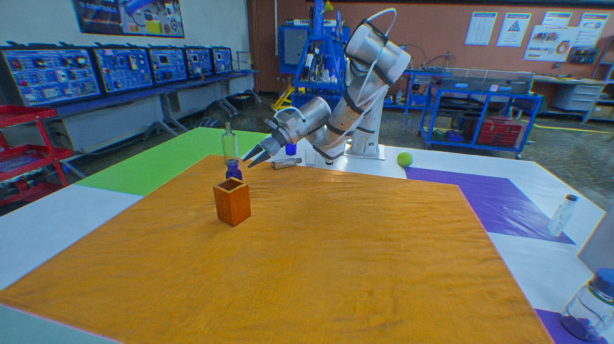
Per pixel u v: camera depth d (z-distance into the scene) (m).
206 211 0.796
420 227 0.760
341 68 6.250
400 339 0.461
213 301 0.517
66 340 0.437
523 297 0.549
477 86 3.193
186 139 1.387
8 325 0.454
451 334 0.472
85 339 0.440
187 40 4.381
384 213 0.820
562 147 4.056
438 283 0.577
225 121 4.715
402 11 5.883
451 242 0.704
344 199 0.888
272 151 0.886
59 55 2.238
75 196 0.846
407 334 0.470
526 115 6.181
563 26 5.435
